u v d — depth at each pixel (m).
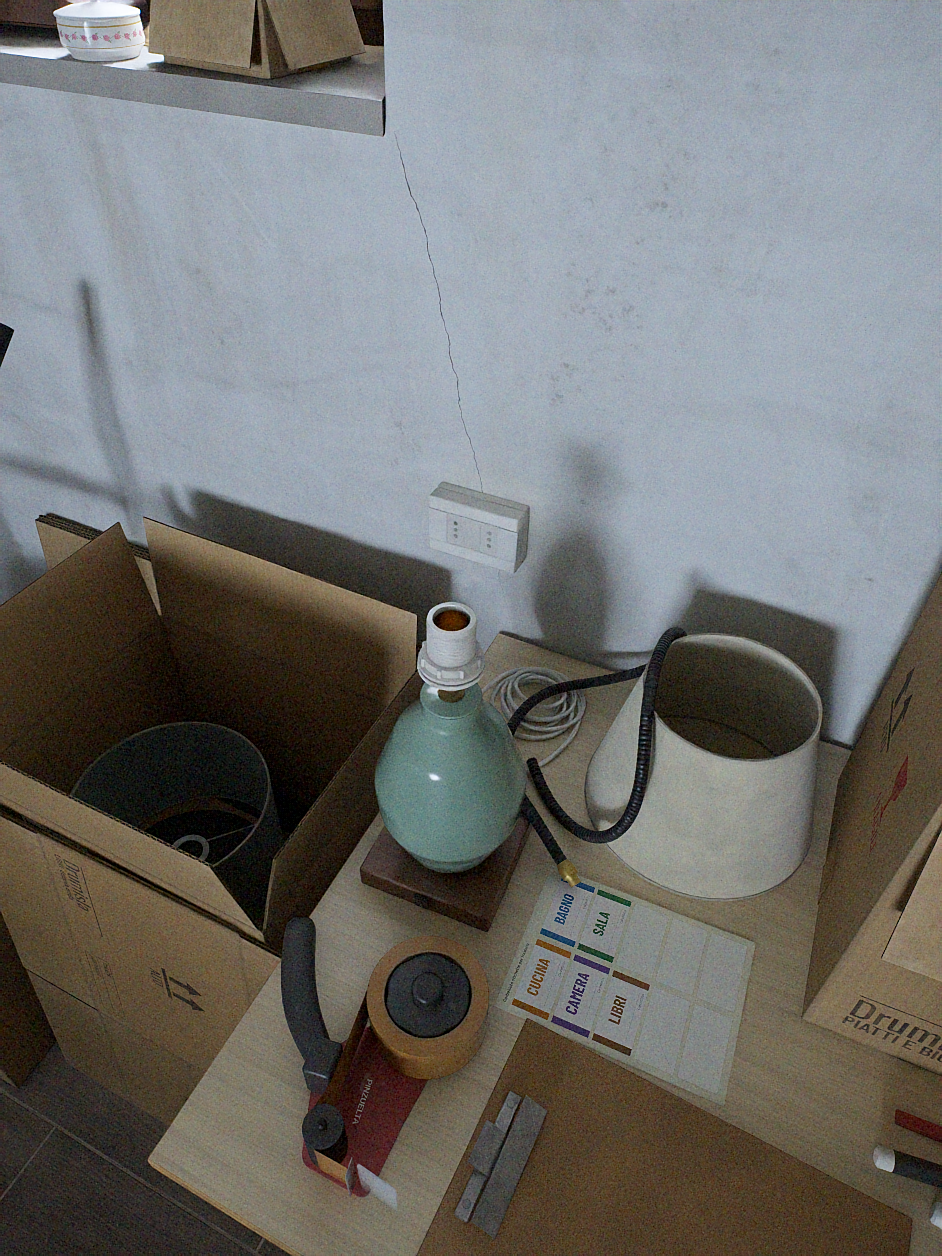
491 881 0.849
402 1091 0.730
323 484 1.144
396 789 0.765
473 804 0.751
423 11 0.741
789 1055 0.759
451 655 0.682
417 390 0.990
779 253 0.733
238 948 0.956
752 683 0.951
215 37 0.853
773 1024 0.779
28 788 0.912
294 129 0.859
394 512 1.120
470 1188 0.671
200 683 1.370
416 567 1.167
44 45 0.990
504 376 0.928
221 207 0.954
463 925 0.846
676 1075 0.744
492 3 0.714
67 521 1.468
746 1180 0.684
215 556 1.167
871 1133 0.714
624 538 0.986
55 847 1.029
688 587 0.989
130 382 1.191
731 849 0.834
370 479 1.102
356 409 1.043
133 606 1.248
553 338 0.872
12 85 0.975
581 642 1.117
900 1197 0.680
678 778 0.815
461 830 0.758
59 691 1.163
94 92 0.933
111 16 0.897
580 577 1.050
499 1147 0.688
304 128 0.853
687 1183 0.682
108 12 0.900
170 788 1.403
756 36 0.651
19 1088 1.451
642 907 0.862
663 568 0.988
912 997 0.696
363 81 0.867
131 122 0.936
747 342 0.790
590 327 0.847
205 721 1.440
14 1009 1.373
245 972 0.980
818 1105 0.729
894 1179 0.689
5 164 1.047
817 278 0.732
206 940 0.980
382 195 0.862
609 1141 0.703
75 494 1.415
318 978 0.804
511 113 0.761
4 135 1.022
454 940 0.834
